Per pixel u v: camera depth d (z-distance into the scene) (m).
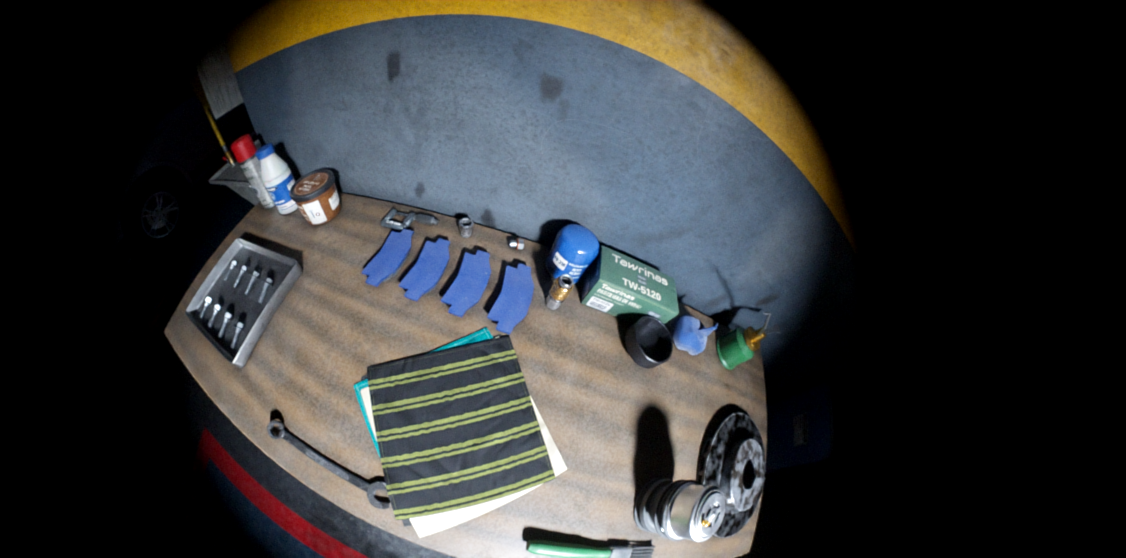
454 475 0.277
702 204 0.278
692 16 0.080
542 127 0.294
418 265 0.406
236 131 1.404
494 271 0.434
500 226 0.490
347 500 0.246
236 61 0.197
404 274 0.416
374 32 0.201
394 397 0.317
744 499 0.209
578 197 0.373
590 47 0.175
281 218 0.470
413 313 0.384
